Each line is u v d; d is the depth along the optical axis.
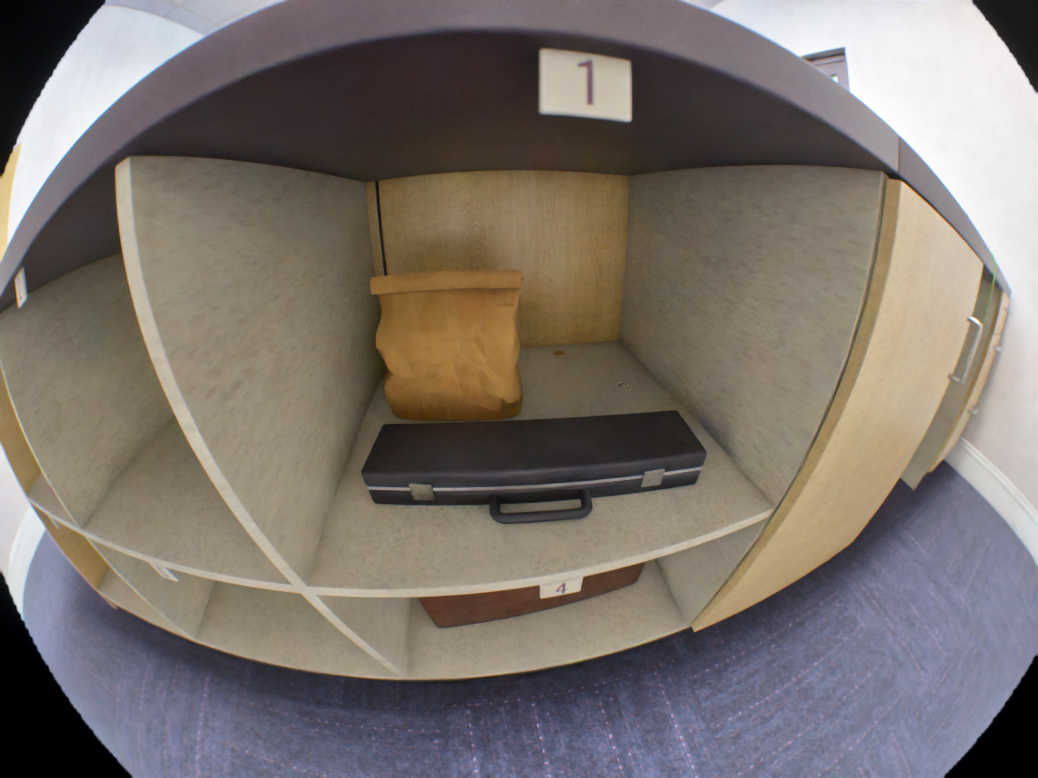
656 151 0.337
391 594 0.267
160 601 0.289
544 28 0.092
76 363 0.206
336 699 0.402
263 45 0.066
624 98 0.123
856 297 0.217
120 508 0.236
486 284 0.454
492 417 0.506
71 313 0.186
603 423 0.415
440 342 0.456
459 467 0.345
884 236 0.175
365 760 0.298
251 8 0.938
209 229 0.162
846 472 0.318
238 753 0.189
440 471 0.339
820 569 0.629
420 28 0.083
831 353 0.254
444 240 0.624
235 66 0.066
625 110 0.126
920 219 0.161
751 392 0.380
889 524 0.677
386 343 0.453
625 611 0.556
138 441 0.358
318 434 0.347
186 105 0.065
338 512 0.339
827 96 0.113
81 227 0.090
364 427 0.492
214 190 0.158
